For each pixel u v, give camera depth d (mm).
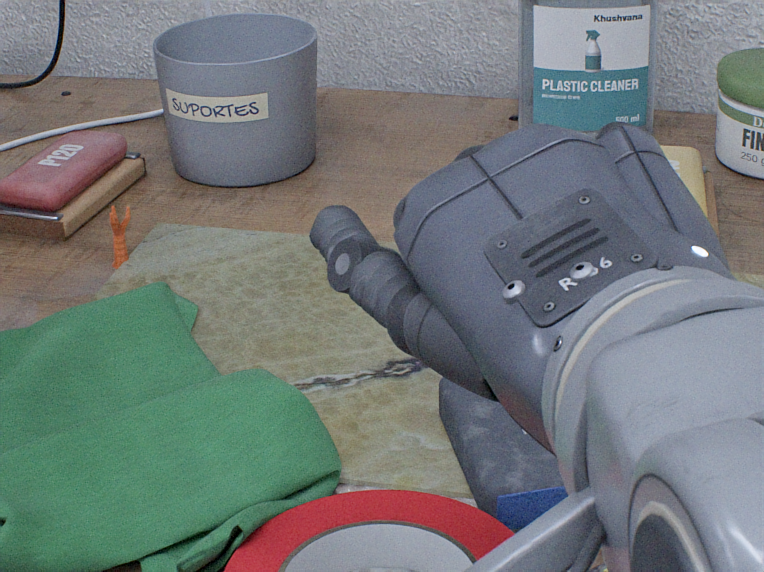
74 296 811
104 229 888
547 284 340
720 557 207
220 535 563
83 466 608
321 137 1006
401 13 1080
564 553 289
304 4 1097
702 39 1025
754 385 267
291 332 758
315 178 943
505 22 1061
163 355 729
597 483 285
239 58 993
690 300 286
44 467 603
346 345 744
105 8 1144
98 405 690
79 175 894
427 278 377
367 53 1103
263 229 878
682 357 274
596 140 390
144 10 1135
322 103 1066
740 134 910
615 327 293
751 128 901
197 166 933
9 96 1117
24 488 592
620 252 338
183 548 597
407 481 636
